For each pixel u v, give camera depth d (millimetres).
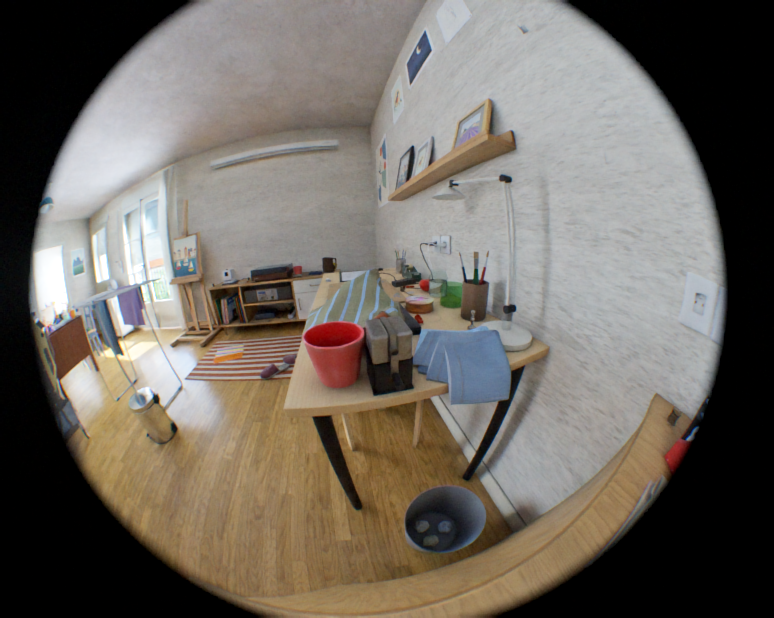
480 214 619
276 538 320
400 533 401
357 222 2436
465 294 572
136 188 1465
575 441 251
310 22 435
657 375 98
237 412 996
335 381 326
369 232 2496
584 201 255
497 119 411
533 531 115
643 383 126
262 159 1975
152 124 679
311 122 1845
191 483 414
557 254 356
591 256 267
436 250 967
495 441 560
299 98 1328
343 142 2122
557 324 369
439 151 783
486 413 637
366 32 602
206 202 1941
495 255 580
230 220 2092
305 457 769
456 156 518
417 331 519
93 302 387
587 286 284
